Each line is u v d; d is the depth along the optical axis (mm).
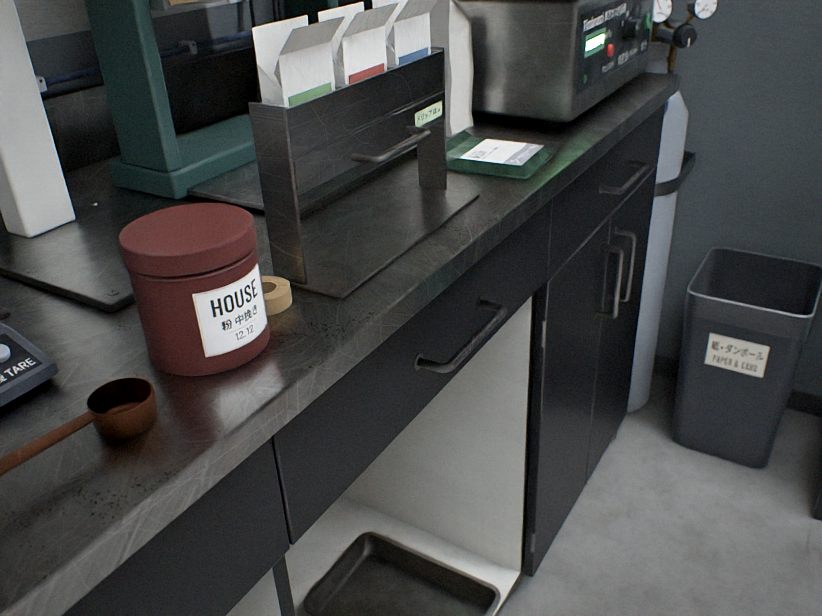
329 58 656
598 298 1321
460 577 1314
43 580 399
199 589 546
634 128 1272
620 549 1523
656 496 1651
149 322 552
